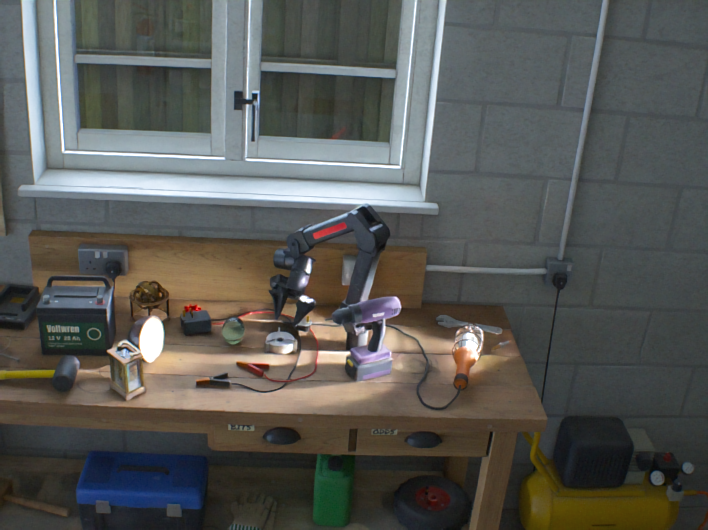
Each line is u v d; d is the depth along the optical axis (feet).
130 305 8.185
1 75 7.753
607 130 8.353
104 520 8.523
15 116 7.939
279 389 7.453
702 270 9.136
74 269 8.520
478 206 8.644
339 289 8.795
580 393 9.769
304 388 7.497
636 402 9.885
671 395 9.876
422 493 9.325
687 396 9.902
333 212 8.582
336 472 8.720
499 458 7.737
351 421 7.230
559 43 7.938
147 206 8.437
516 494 10.408
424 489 9.342
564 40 7.928
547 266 8.896
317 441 7.540
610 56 8.014
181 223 8.542
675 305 9.315
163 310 8.399
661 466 9.337
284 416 7.168
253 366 7.640
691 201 8.753
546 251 8.918
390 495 9.525
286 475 9.696
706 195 8.732
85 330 7.543
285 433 7.422
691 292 9.253
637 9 7.826
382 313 7.462
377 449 7.618
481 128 8.280
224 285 8.699
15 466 9.379
